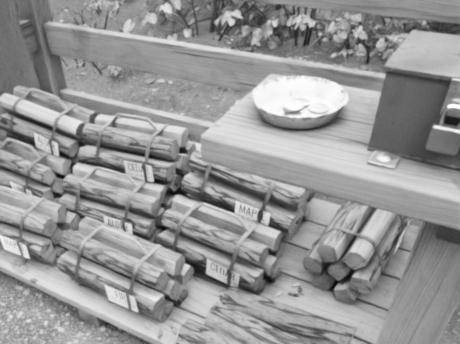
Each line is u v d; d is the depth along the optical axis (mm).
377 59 2885
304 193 1366
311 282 1498
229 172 1436
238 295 1389
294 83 622
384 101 485
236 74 1662
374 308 1404
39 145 1799
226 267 1412
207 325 1346
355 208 1445
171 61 1770
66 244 1457
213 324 1338
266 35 3120
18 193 1555
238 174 1425
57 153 1771
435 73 443
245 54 1612
